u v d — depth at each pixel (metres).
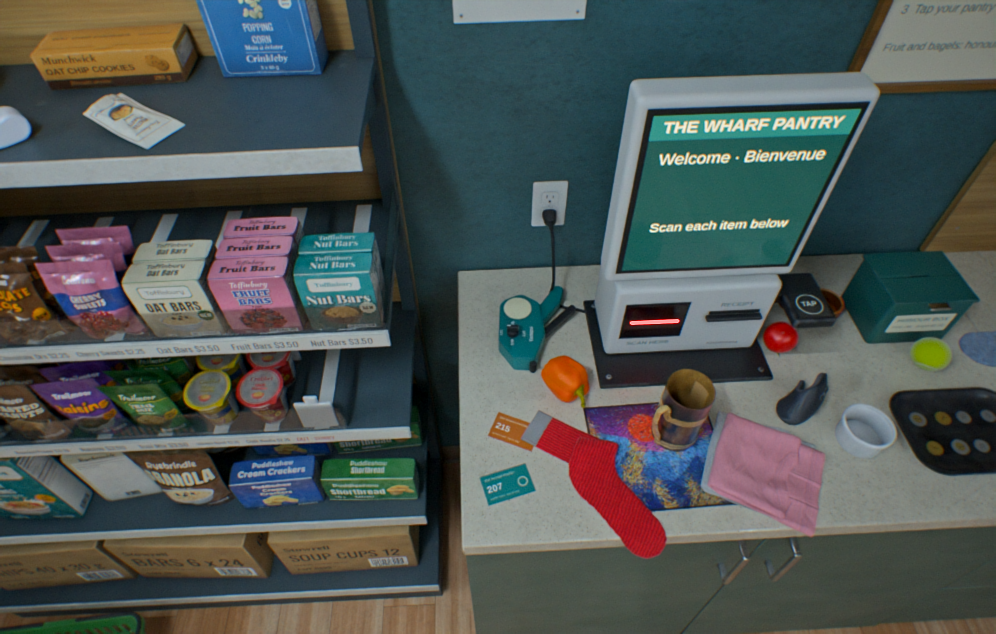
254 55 0.880
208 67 0.926
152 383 1.116
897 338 1.214
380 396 1.236
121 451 1.277
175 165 0.779
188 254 0.907
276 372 1.157
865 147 1.184
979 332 1.234
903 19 0.990
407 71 1.026
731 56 1.031
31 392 1.082
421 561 1.718
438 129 1.113
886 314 1.159
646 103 0.813
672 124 0.834
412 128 1.109
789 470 1.037
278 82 0.891
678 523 0.994
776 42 1.015
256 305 0.914
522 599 1.288
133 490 1.434
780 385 1.165
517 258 1.371
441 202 1.241
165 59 0.870
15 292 0.880
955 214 1.303
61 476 1.353
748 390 1.159
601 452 1.057
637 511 1.002
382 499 1.439
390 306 1.003
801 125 0.844
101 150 0.785
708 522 0.994
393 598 1.785
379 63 0.981
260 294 0.896
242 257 0.901
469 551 0.991
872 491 1.023
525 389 1.170
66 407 1.106
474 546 0.977
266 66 0.893
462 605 1.769
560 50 1.010
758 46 1.019
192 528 1.405
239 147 0.783
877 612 1.517
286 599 1.748
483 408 1.144
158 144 0.792
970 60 1.050
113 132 0.802
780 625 1.571
